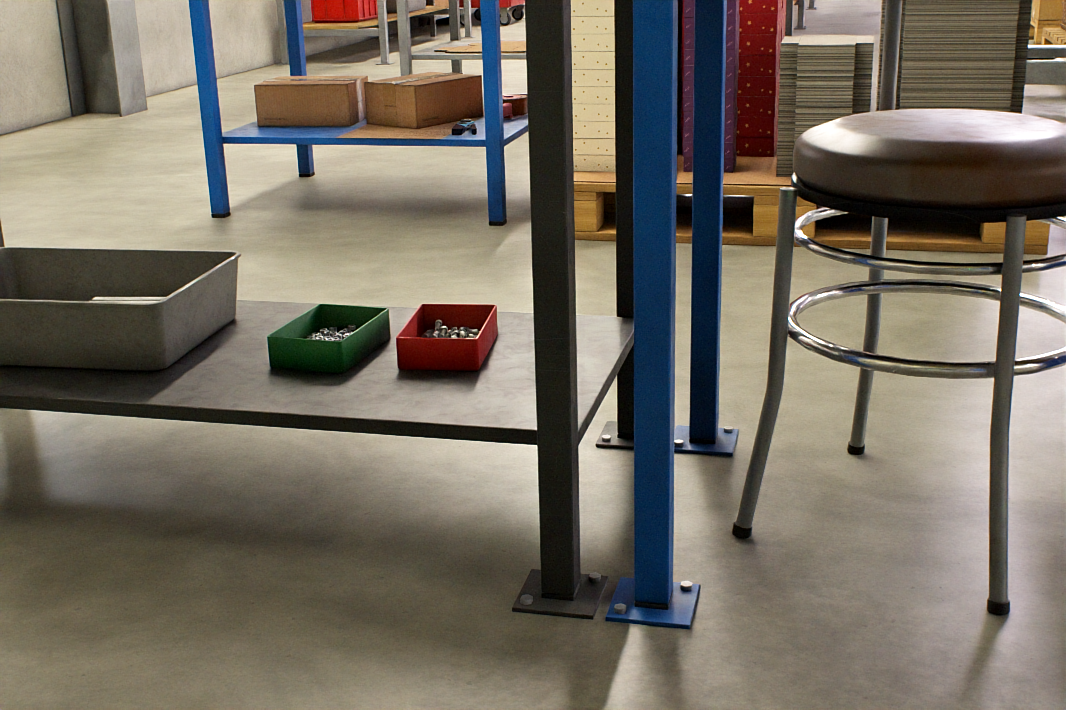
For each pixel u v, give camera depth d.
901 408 2.065
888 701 1.299
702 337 1.883
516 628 1.455
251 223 3.499
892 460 1.871
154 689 1.356
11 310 1.714
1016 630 1.420
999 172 1.358
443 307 1.828
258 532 1.704
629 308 1.895
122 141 4.950
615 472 1.858
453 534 1.683
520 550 1.635
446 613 1.491
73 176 4.261
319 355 1.690
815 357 2.314
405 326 1.732
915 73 3.026
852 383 2.181
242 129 3.654
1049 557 1.578
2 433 2.069
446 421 1.519
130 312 1.680
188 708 1.321
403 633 1.451
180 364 1.746
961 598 1.490
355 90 3.682
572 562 1.483
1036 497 1.739
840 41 3.051
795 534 1.656
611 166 3.267
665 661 1.381
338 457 1.938
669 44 1.271
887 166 1.393
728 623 1.452
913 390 2.141
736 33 3.130
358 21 7.627
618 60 1.784
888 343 2.378
